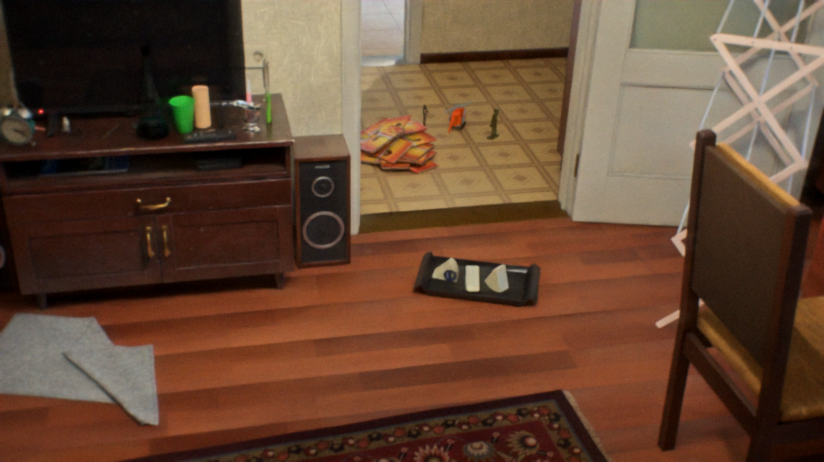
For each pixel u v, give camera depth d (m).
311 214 3.645
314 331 3.390
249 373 3.177
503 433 2.959
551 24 5.792
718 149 2.429
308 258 3.734
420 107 5.155
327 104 3.693
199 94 3.253
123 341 3.302
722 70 3.724
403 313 3.504
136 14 3.154
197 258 3.424
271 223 3.420
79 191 3.212
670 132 3.928
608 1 3.670
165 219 3.317
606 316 3.535
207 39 3.242
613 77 3.812
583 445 2.927
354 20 3.544
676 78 3.804
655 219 4.105
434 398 3.102
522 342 3.379
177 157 3.418
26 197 3.175
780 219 2.155
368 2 6.717
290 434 2.921
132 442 2.881
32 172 3.277
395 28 6.260
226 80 3.323
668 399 2.849
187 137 3.197
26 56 3.145
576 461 2.867
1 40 3.330
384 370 3.216
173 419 2.973
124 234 3.320
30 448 2.846
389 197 4.268
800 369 2.505
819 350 2.590
